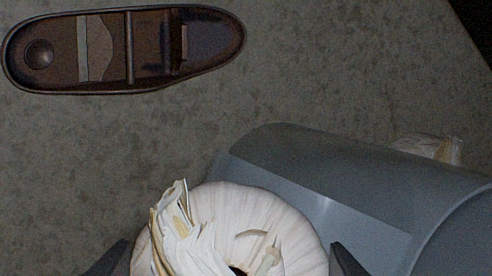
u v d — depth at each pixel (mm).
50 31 401
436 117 568
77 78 416
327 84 510
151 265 224
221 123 477
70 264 447
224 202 229
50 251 438
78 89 408
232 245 225
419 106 557
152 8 403
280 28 481
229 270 218
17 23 393
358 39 514
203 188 233
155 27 433
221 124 477
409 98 550
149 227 231
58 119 420
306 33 492
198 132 470
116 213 455
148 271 226
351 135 532
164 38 438
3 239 420
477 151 600
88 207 444
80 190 438
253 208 229
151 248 225
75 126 427
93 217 447
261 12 471
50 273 441
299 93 501
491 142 605
